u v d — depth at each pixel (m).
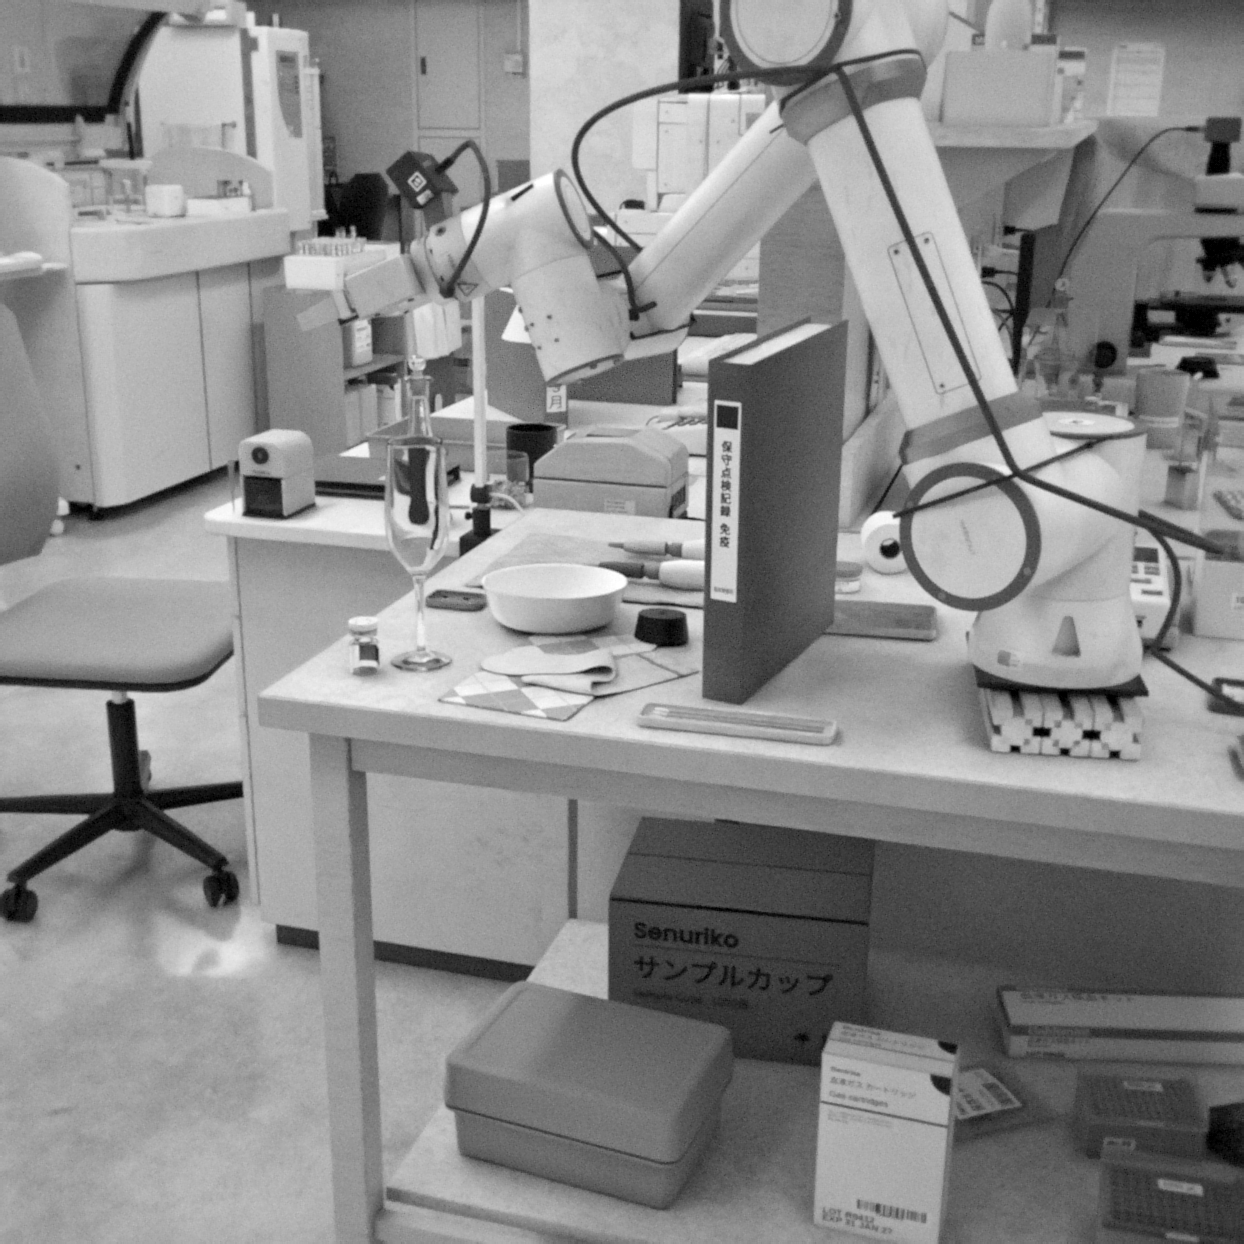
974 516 1.214
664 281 1.530
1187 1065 1.893
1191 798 1.249
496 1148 1.692
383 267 1.510
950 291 1.218
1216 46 6.674
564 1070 1.665
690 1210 1.636
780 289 1.975
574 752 1.372
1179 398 2.524
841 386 1.532
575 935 2.176
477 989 2.457
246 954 2.551
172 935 2.607
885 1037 1.580
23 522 2.806
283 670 2.419
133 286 5.100
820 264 1.953
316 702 1.434
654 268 1.532
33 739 3.403
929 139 1.234
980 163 1.980
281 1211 1.960
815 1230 1.608
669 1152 1.595
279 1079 2.225
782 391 1.398
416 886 2.464
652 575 1.773
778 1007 1.868
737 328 4.144
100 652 2.565
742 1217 1.626
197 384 5.519
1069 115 2.878
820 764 1.311
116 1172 2.028
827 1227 1.611
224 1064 2.259
